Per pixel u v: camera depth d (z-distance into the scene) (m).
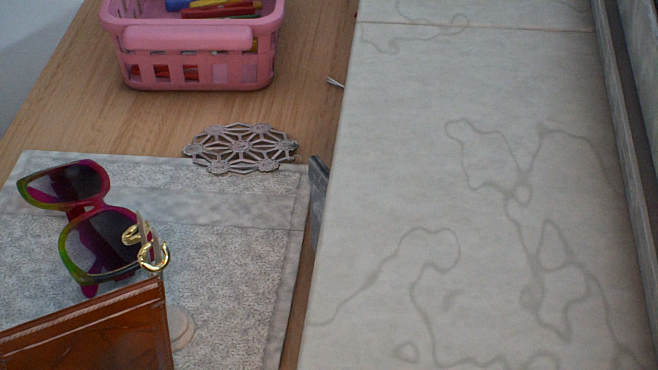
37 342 0.615
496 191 0.630
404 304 0.555
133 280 0.785
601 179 0.639
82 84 1.003
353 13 1.110
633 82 0.701
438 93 0.713
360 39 0.769
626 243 0.593
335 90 0.995
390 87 0.719
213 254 0.808
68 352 0.630
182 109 0.970
